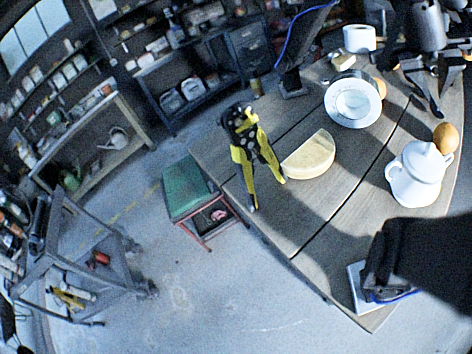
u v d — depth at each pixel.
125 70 2.091
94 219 0.942
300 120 0.502
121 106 1.744
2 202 0.427
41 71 1.280
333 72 0.627
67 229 1.716
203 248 1.159
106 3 1.516
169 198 0.900
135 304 0.939
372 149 0.358
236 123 0.248
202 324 0.789
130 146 1.984
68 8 1.241
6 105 1.066
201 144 0.567
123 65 2.046
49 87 1.536
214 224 1.115
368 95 0.338
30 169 1.421
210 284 0.968
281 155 0.438
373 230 0.252
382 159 0.333
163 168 1.891
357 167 0.345
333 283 0.222
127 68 2.077
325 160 0.355
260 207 0.363
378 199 0.283
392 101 0.430
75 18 1.373
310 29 0.369
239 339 0.685
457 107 0.311
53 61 1.439
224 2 2.339
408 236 0.099
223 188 0.426
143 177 1.901
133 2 1.711
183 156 1.918
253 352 0.612
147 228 1.407
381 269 0.126
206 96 2.248
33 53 1.189
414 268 0.073
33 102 1.446
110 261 0.917
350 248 0.249
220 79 2.468
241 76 2.378
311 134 0.452
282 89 0.606
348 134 0.411
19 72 1.148
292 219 0.324
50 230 0.514
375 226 0.255
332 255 0.254
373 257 0.141
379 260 0.129
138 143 2.035
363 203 0.291
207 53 2.624
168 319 0.838
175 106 2.162
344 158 0.372
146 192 1.720
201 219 1.168
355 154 0.367
